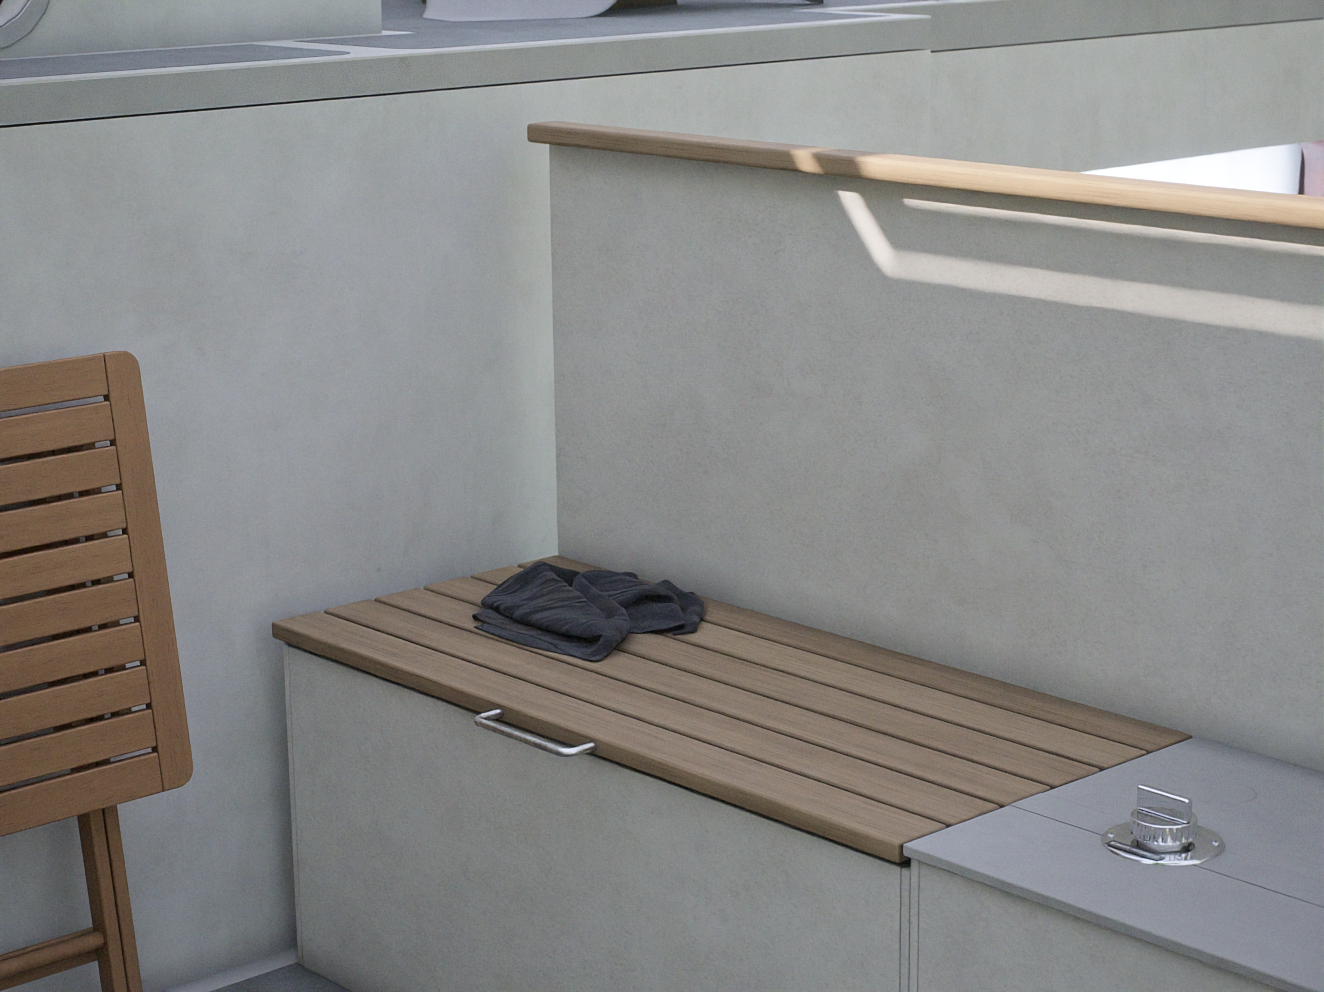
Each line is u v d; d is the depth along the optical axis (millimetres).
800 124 3853
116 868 3146
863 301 3100
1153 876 2455
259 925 3435
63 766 3043
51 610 3028
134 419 3093
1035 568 2971
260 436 3310
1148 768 2743
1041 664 2988
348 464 3408
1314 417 2662
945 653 3096
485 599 3338
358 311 3379
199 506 3266
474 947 3122
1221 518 2768
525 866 3020
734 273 3255
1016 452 2963
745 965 2762
